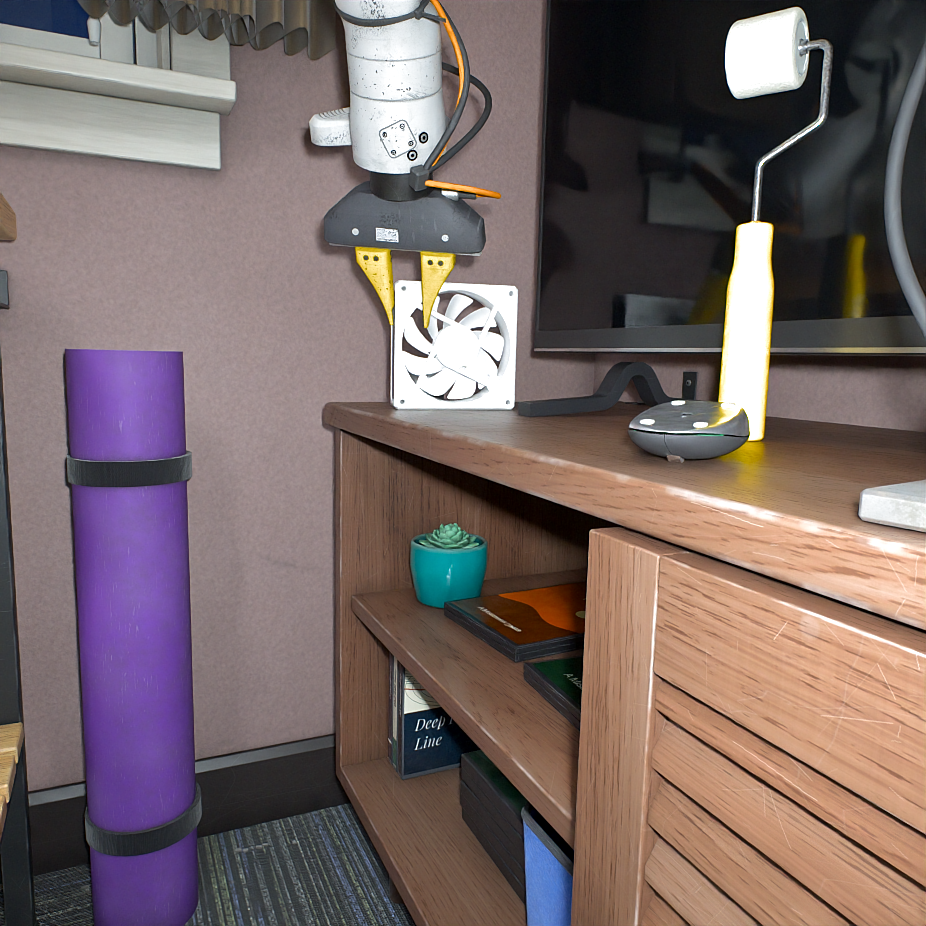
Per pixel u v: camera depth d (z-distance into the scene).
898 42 0.442
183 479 0.757
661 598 0.305
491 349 0.752
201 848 0.939
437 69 0.554
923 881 0.211
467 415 0.668
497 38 0.993
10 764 0.673
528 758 0.499
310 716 1.013
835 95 0.481
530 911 0.570
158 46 0.872
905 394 0.686
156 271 0.861
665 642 0.304
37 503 0.842
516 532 0.910
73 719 0.889
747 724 0.265
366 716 0.860
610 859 0.344
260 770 0.981
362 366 0.977
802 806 0.258
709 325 0.590
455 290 0.718
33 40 0.854
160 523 0.740
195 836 0.829
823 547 0.243
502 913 0.634
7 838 0.763
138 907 0.778
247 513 0.941
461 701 0.579
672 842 0.309
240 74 0.869
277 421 0.941
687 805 0.308
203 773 0.950
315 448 0.966
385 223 0.633
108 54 0.886
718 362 0.896
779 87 0.470
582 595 0.799
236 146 0.878
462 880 0.673
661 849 0.323
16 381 0.818
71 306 0.830
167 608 0.757
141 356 0.709
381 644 0.856
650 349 0.655
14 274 0.804
